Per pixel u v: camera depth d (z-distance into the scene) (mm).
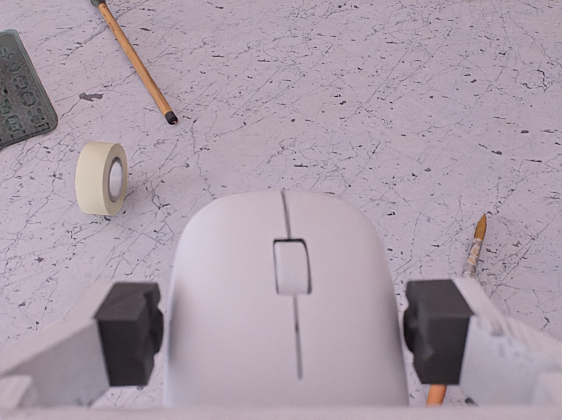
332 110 442
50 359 85
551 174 413
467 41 512
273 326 95
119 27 476
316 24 514
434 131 434
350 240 112
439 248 365
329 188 391
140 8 513
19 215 361
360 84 464
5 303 322
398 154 416
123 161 364
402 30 516
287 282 101
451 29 522
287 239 112
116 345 95
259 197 121
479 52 502
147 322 100
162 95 428
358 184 395
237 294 99
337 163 407
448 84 471
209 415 59
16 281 331
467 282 103
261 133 421
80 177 323
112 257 345
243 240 108
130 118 423
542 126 445
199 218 118
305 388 90
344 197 387
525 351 82
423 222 377
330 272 104
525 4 557
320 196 125
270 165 401
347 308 99
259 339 94
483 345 90
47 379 85
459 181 403
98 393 96
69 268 339
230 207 118
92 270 339
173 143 409
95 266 341
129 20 501
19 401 71
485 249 366
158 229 361
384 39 506
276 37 498
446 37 514
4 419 59
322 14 525
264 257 105
